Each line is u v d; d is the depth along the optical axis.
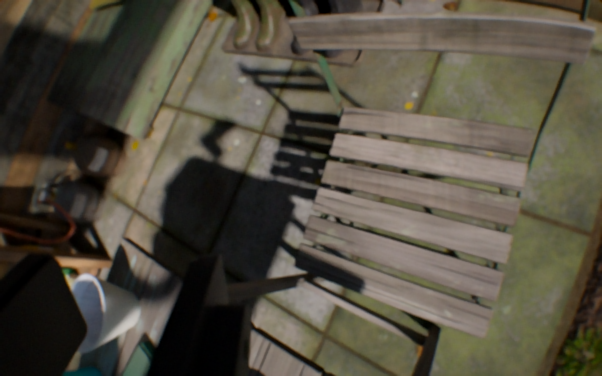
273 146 1.287
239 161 1.350
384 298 0.526
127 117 1.529
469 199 0.503
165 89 1.653
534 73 0.899
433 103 1.028
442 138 0.547
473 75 0.987
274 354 0.333
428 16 0.362
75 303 0.082
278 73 1.373
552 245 0.781
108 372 0.444
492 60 0.969
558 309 0.737
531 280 0.785
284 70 1.362
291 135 1.259
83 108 1.335
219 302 0.074
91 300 0.431
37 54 1.397
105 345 0.460
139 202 1.594
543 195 0.819
